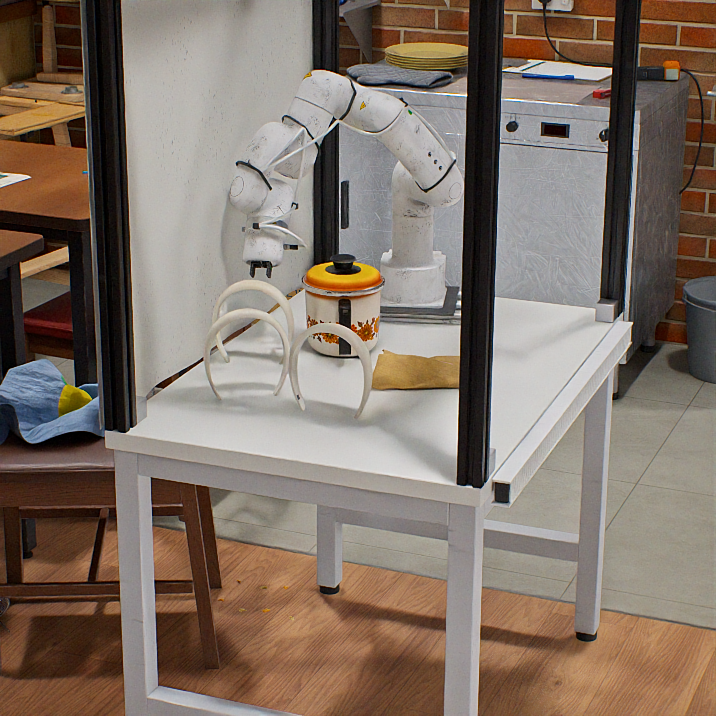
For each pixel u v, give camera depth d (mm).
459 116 4904
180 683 3553
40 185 4307
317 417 2978
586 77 5113
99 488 3465
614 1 5264
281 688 3537
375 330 3260
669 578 4004
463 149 4951
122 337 2851
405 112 3222
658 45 5257
